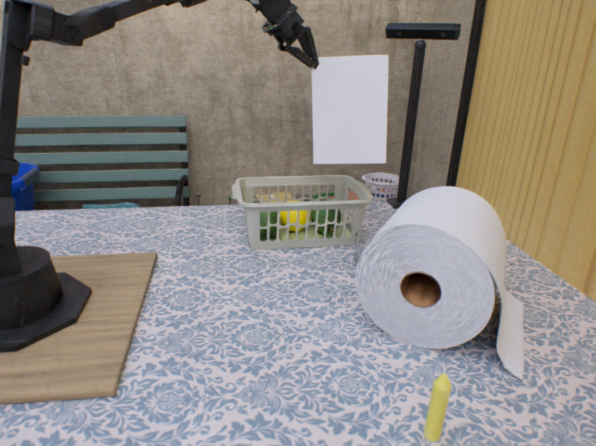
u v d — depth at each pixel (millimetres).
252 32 1908
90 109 1929
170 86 1944
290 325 664
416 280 654
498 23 981
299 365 582
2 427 474
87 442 460
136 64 1887
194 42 1889
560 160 813
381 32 1990
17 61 548
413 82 1042
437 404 452
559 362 597
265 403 519
